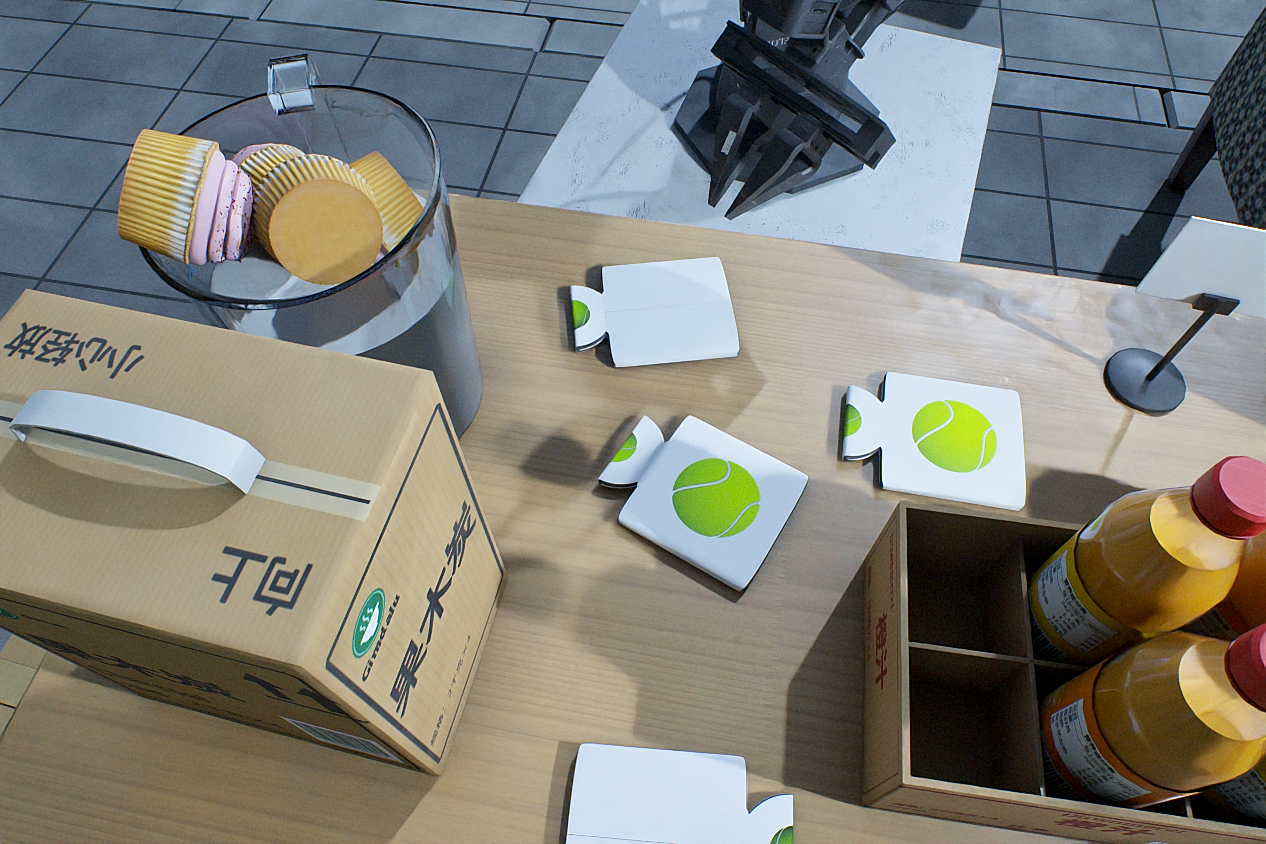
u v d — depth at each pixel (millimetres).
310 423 340
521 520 580
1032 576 490
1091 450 609
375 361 356
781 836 468
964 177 854
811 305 680
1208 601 387
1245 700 321
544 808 484
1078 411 626
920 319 672
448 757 499
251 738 504
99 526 316
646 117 902
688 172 857
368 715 359
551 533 575
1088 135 1889
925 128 893
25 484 325
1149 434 616
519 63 2023
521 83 1983
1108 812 401
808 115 588
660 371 646
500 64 2021
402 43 2065
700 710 513
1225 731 339
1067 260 1690
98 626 319
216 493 323
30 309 371
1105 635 429
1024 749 450
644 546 570
